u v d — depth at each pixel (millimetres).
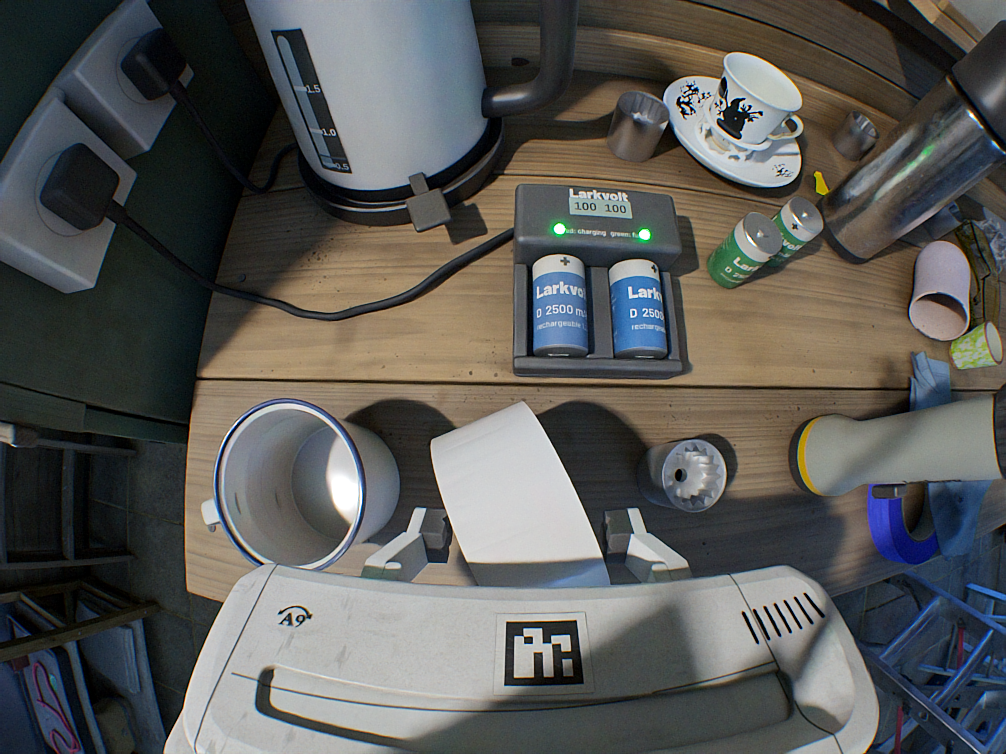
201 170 268
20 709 391
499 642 94
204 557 234
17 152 80
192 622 983
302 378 264
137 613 872
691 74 312
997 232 265
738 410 258
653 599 104
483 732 72
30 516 745
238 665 79
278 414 191
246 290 278
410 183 252
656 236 228
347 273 279
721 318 273
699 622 94
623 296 233
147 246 223
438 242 284
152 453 1106
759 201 300
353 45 151
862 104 281
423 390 261
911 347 270
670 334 242
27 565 573
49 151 98
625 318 230
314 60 155
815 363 266
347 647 91
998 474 91
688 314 273
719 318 273
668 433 255
